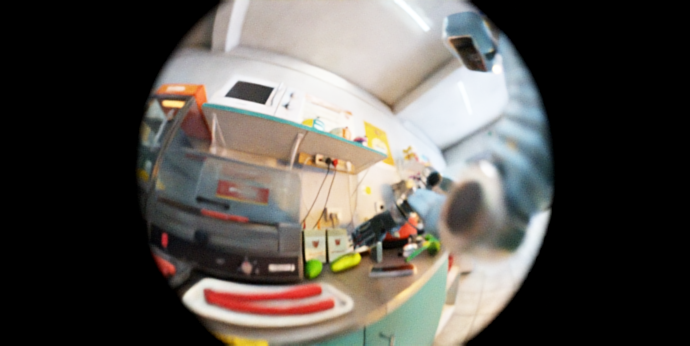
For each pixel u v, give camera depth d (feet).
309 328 0.300
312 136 1.859
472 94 4.864
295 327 0.287
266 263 0.755
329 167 2.459
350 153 2.379
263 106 1.462
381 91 6.121
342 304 0.534
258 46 3.040
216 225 0.637
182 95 0.538
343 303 0.535
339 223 2.524
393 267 1.096
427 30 2.419
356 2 1.911
